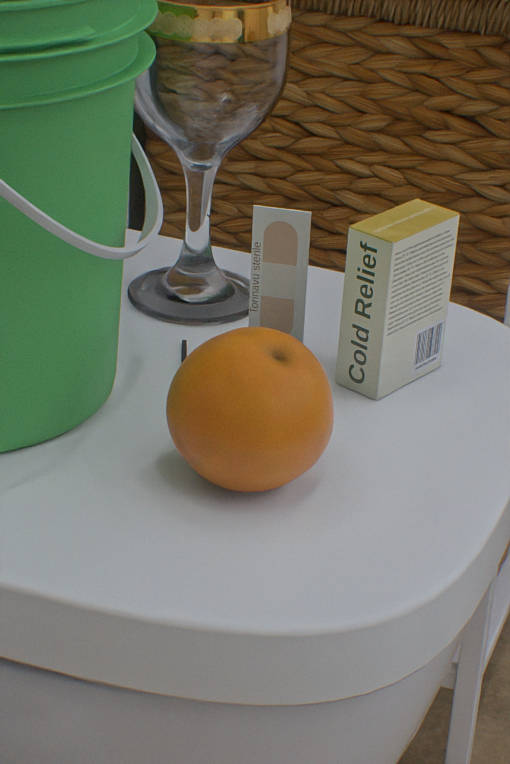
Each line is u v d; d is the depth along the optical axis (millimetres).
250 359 653
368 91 1039
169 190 1122
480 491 698
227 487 671
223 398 648
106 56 647
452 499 691
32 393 691
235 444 649
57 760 662
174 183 1116
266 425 647
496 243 1052
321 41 1037
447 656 714
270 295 793
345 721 657
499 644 1373
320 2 1020
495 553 694
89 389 720
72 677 638
